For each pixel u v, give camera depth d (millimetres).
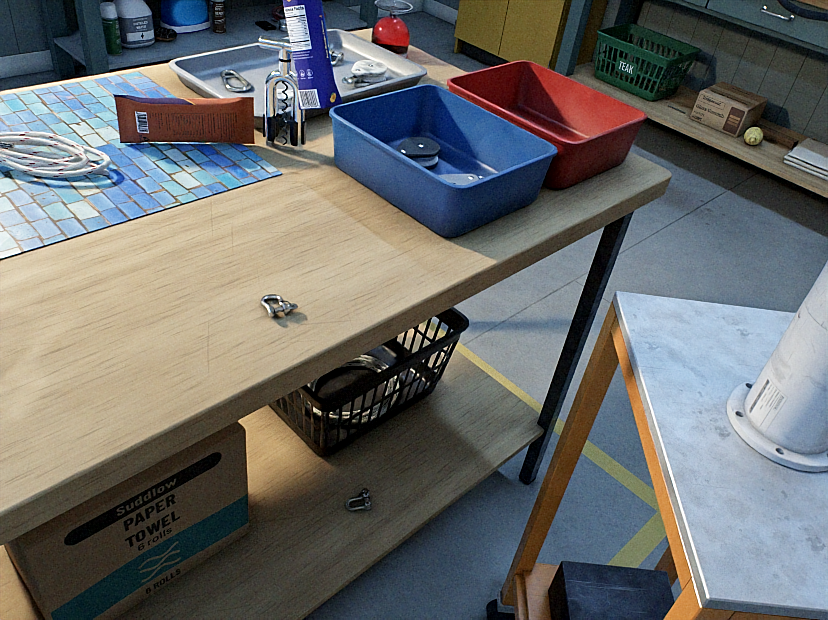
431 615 1451
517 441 1581
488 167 1134
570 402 1984
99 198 941
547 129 1292
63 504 616
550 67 3686
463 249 957
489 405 1657
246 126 1092
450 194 918
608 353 969
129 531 1073
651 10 3583
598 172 1172
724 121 3118
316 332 790
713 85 3215
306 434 1465
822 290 663
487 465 1517
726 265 2657
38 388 678
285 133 1159
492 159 1124
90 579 1069
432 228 973
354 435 1495
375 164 1006
